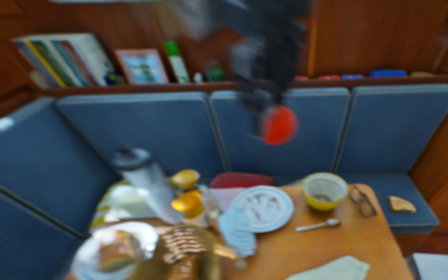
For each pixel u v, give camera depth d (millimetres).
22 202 689
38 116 734
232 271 477
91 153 934
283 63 205
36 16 716
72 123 836
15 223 657
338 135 921
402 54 845
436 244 1341
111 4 701
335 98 788
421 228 936
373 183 1083
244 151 970
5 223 633
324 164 1054
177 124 849
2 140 635
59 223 799
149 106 787
